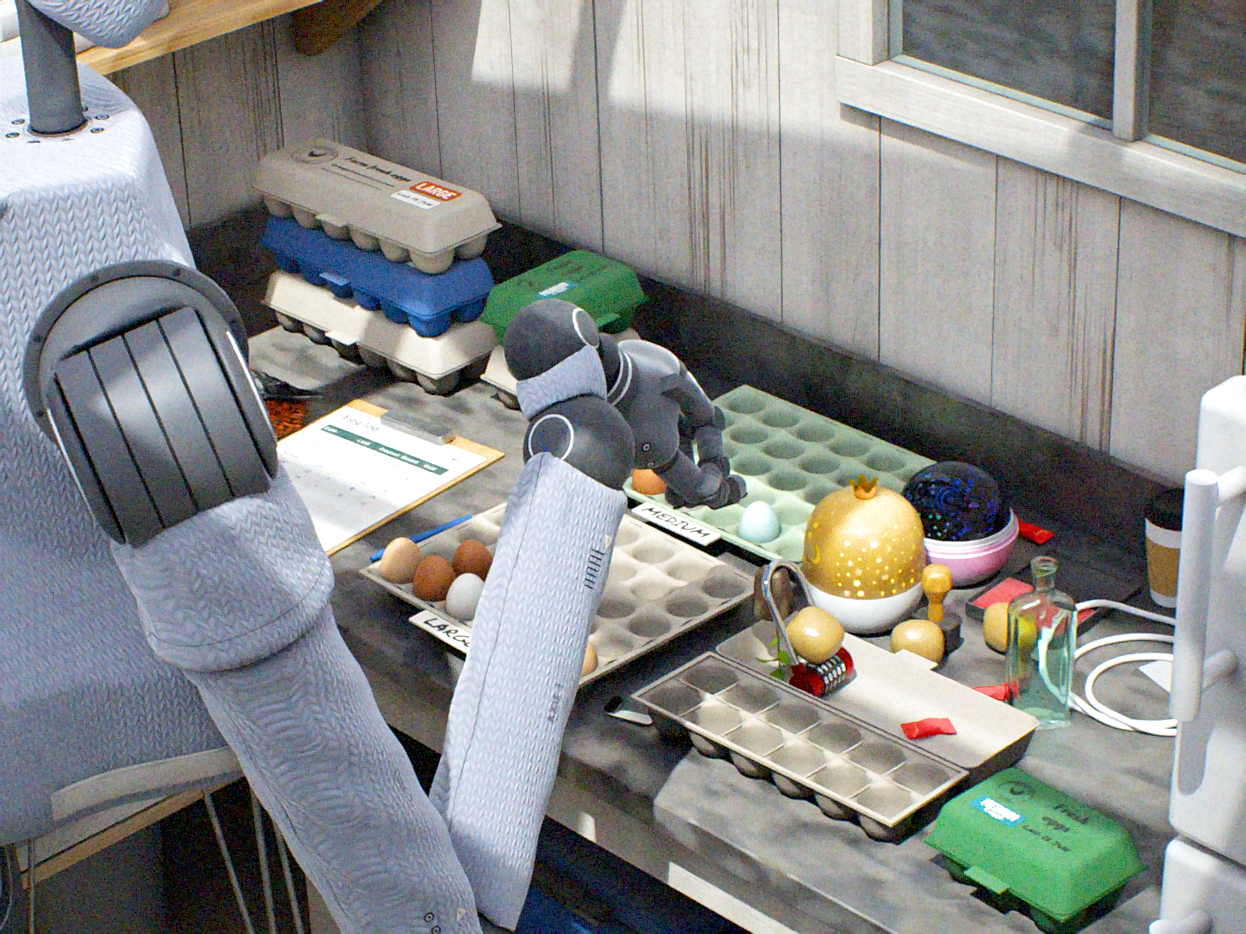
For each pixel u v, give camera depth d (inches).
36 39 81.36
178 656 80.05
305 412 127.68
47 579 83.40
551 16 129.56
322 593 80.44
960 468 112.27
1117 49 106.31
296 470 123.49
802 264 123.53
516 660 91.49
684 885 104.66
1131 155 107.02
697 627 110.43
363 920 87.29
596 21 127.58
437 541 115.89
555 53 130.30
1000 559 112.04
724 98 123.29
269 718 81.58
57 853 111.67
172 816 143.98
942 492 111.50
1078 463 114.84
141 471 75.90
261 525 78.13
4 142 81.46
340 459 124.12
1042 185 111.72
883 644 109.68
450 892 87.82
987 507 111.43
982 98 111.94
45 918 124.36
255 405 76.66
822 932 99.65
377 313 130.16
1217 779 82.27
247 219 139.12
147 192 80.22
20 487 82.51
